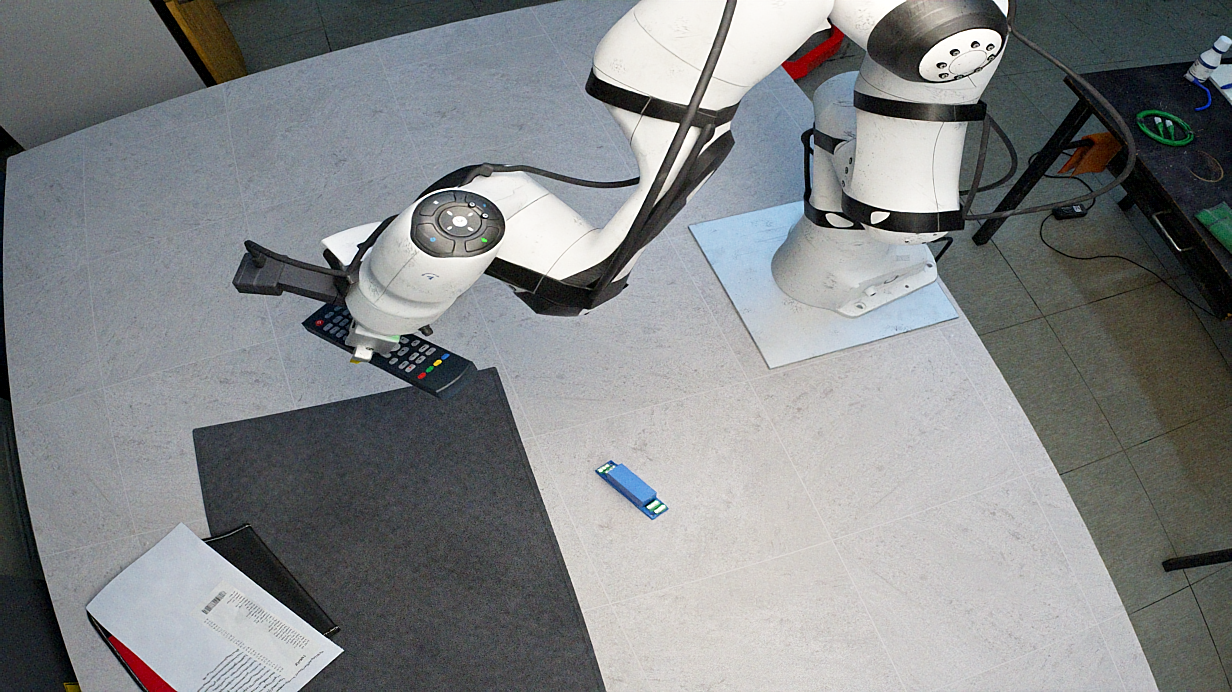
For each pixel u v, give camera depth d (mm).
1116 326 2016
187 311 1194
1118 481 1848
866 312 1161
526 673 981
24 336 1184
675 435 1109
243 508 1069
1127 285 2065
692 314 1178
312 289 769
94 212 1276
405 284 683
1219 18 2563
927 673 971
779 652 991
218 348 1169
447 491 1078
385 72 1378
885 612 1007
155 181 1297
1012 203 1876
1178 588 1730
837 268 1073
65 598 1015
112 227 1262
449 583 1029
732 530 1057
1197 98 1417
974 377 1134
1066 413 1923
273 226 1251
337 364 1156
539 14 1430
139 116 1362
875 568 1031
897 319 1162
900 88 701
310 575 1033
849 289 1102
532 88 1352
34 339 1181
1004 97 2331
